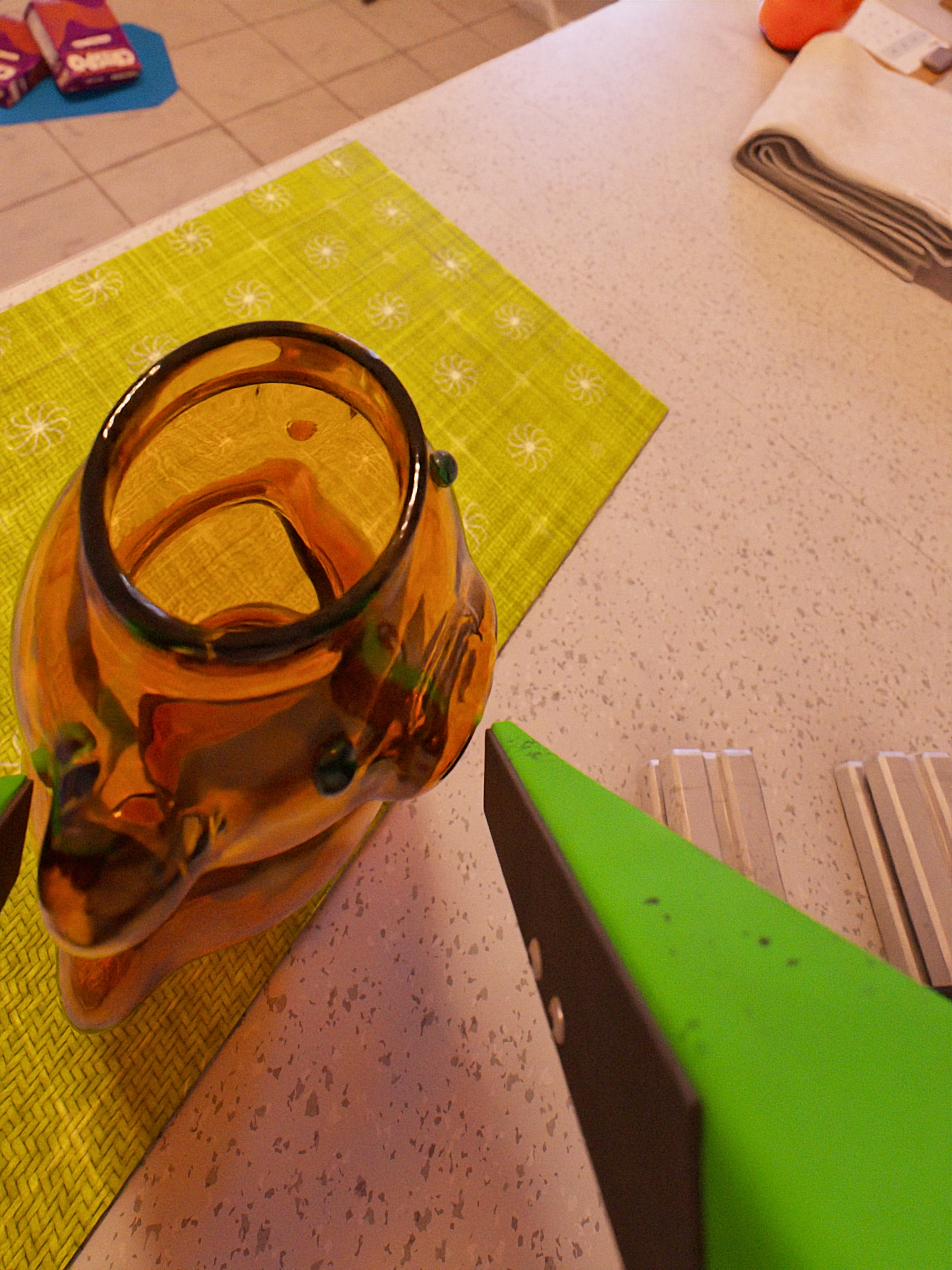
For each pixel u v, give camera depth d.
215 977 0.186
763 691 0.274
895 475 0.365
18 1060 0.169
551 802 0.099
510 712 0.247
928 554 0.337
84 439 0.272
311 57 1.954
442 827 0.221
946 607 0.320
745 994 0.067
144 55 1.757
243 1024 0.183
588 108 0.535
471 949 0.203
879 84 0.610
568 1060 0.080
